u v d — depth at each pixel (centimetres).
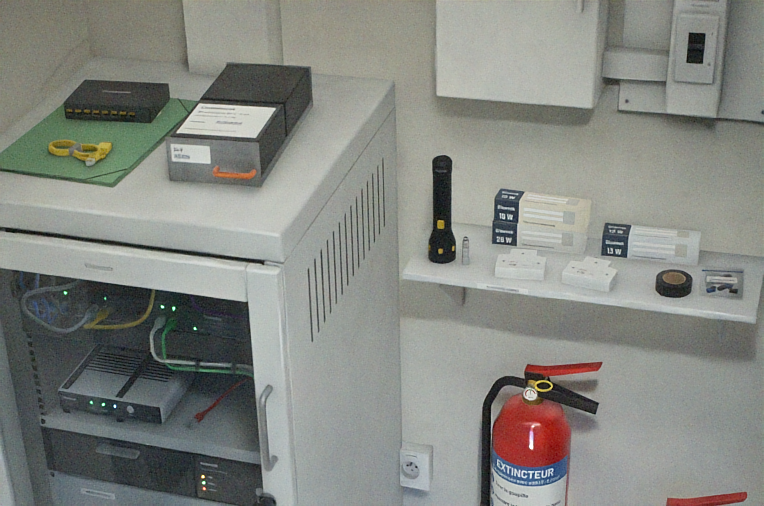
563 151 247.2
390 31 247.0
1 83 242.5
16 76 246.7
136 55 266.9
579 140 245.2
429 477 288.9
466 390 279.4
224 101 227.9
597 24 222.9
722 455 266.9
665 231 244.7
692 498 259.8
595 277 238.4
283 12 252.2
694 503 258.5
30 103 252.3
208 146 216.5
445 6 229.7
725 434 264.4
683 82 226.0
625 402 268.3
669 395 264.3
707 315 231.6
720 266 242.4
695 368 259.6
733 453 265.8
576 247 248.6
